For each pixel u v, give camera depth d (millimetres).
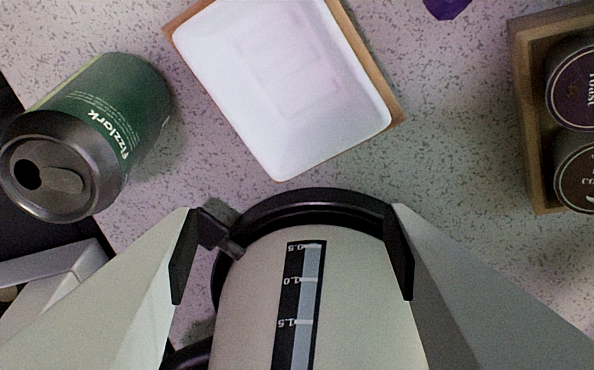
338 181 434
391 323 364
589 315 467
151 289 119
